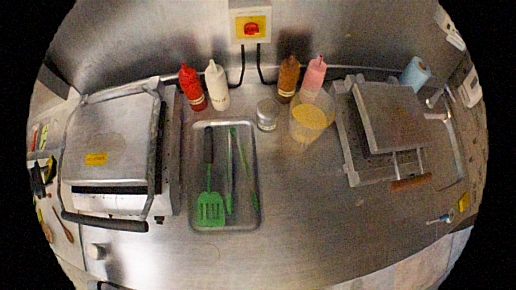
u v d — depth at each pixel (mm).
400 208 602
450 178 670
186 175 645
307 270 545
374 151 500
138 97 535
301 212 608
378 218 594
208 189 615
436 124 766
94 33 416
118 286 1042
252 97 743
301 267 549
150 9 418
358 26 530
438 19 375
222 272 543
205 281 530
